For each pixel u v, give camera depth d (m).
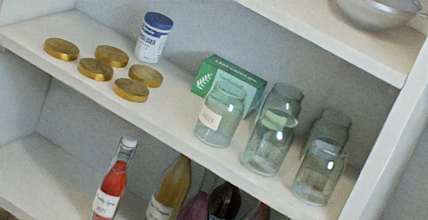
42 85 2.143
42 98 2.174
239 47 1.949
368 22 1.604
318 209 1.680
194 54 1.999
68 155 2.182
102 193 1.905
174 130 1.748
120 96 1.786
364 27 1.657
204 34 1.978
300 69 1.902
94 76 1.808
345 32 1.600
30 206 1.952
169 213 1.949
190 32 1.990
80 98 2.157
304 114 1.919
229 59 1.965
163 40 1.955
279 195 1.673
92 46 1.946
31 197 1.982
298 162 1.816
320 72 1.884
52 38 1.875
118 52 1.930
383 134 1.563
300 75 1.905
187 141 1.728
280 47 1.910
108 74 1.822
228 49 1.961
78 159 2.182
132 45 2.024
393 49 1.613
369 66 1.536
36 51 1.832
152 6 2.017
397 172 1.764
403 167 1.808
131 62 1.945
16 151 2.117
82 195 2.057
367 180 1.595
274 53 1.919
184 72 1.997
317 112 1.905
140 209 2.091
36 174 2.065
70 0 2.063
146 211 1.989
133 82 1.831
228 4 1.938
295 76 1.910
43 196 2.001
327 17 1.638
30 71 2.066
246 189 1.690
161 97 1.851
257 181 1.690
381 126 1.855
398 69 1.529
